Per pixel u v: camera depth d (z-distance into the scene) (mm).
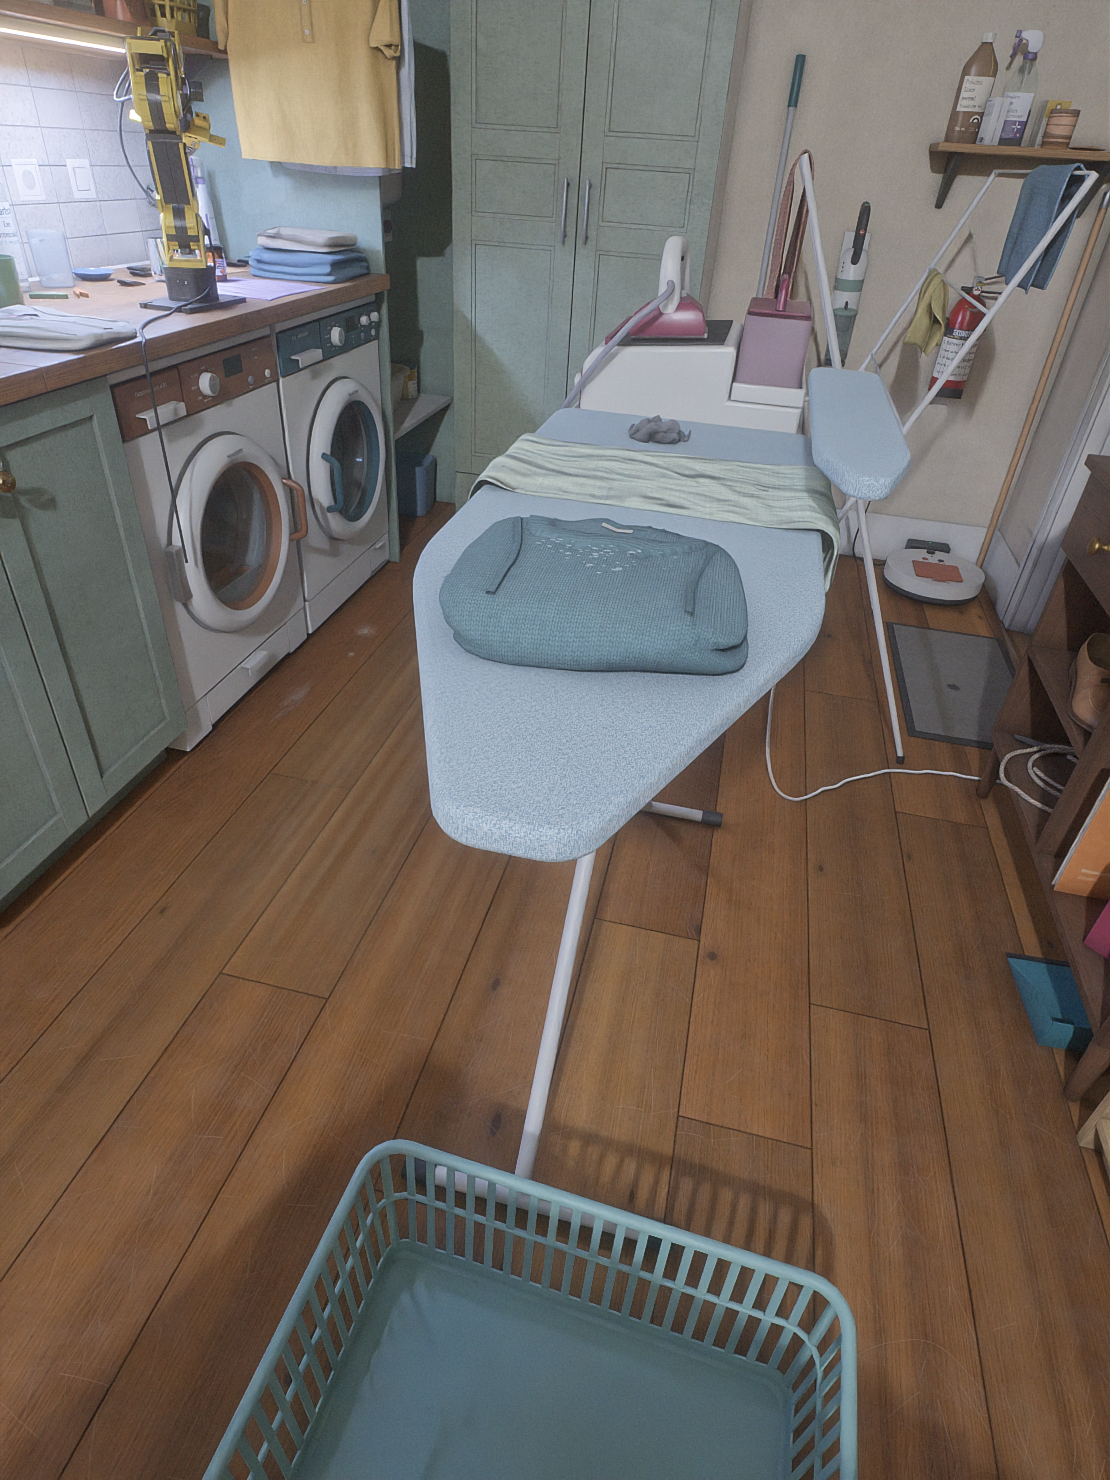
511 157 2435
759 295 2793
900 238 2696
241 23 2068
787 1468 946
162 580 1777
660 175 2378
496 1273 1090
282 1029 1405
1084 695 1578
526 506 928
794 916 1679
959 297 2746
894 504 3143
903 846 1872
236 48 2093
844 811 1962
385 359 2606
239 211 2470
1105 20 2321
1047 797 1751
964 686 2461
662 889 1721
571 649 618
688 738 576
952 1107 1353
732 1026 1457
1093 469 1584
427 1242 1145
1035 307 2713
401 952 1551
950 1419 1013
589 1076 1364
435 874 1722
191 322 1694
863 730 2251
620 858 1790
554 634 620
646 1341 1059
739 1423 996
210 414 1835
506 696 604
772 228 2702
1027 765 1835
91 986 1454
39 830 1535
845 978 1557
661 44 2220
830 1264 1149
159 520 1734
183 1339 1038
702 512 936
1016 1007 1524
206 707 2024
